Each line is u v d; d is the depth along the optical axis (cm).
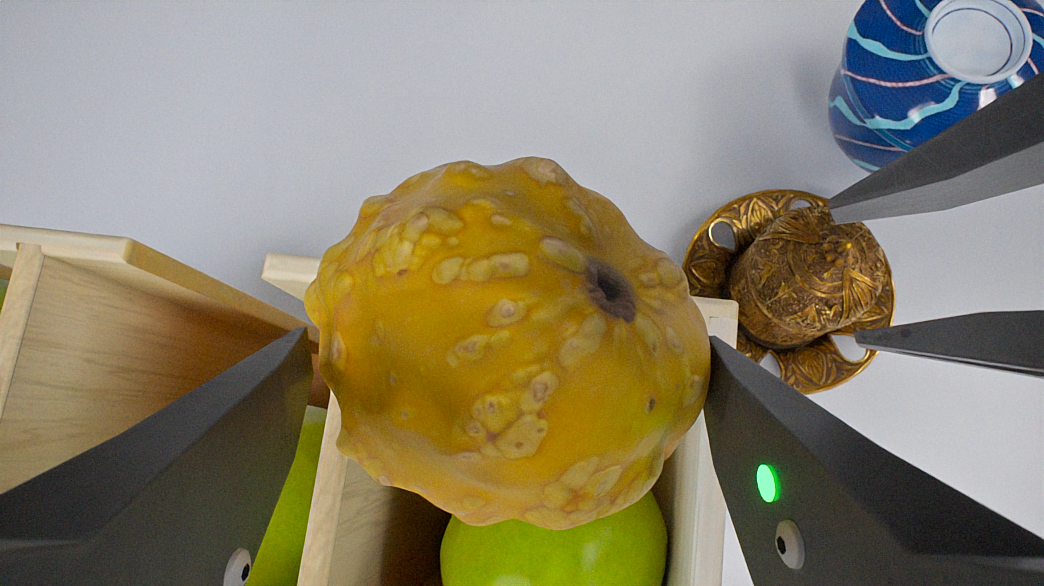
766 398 10.3
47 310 22.2
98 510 7.5
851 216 10.9
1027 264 44.6
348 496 20.3
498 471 10.0
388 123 49.2
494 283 9.7
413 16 50.8
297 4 51.6
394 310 10.1
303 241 47.7
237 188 48.8
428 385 9.8
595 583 19.8
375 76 50.0
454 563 21.1
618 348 9.8
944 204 10.8
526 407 9.4
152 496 8.0
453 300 9.8
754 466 10.4
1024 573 5.8
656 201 46.8
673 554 21.9
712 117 47.9
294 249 47.6
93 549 7.1
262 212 48.3
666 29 49.5
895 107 37.1
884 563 7.6
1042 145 9.1
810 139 47.1
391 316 10.1
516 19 50.3
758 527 10.4
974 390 43.1
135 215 48.8
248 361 11.0
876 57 37.6
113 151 49.9
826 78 48.0
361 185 48.3
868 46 37.9
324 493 19.6
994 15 36.8
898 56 37.1
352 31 50.8
